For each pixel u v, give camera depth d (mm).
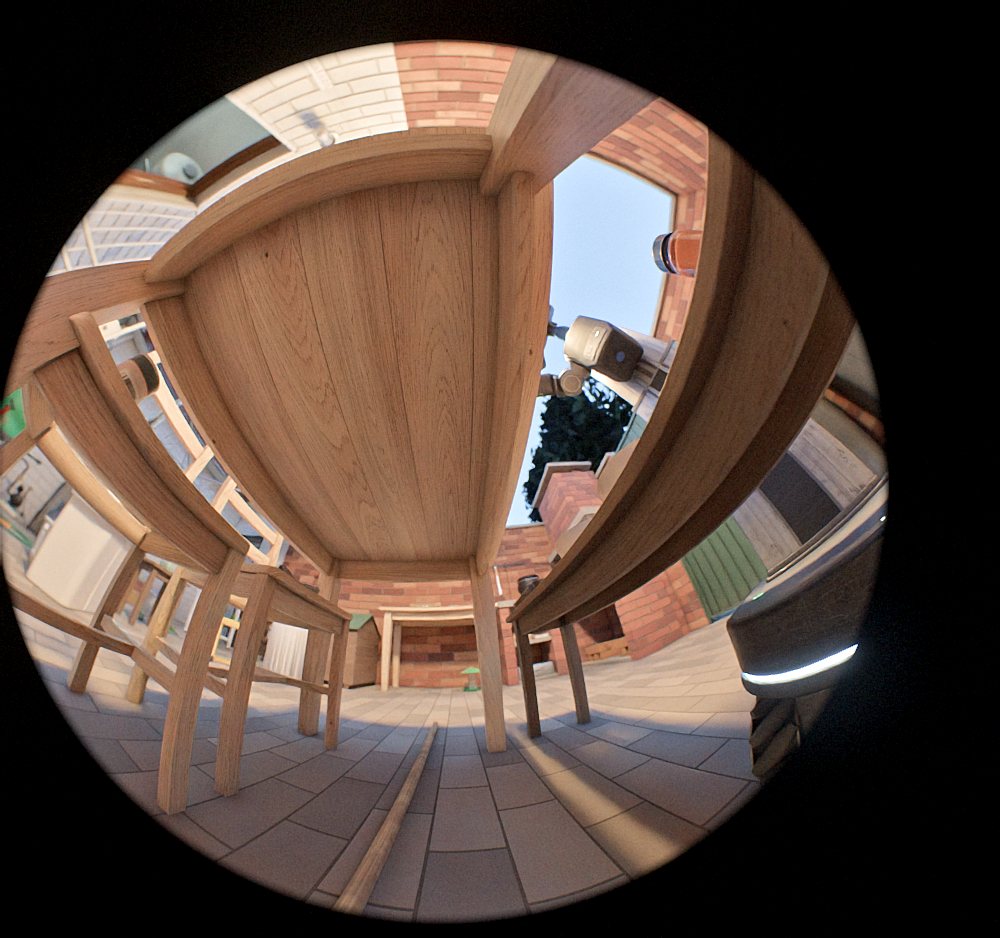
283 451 450
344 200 141
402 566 829
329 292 241
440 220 178
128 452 103
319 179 89
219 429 335
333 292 242
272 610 601
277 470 491
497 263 223
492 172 96
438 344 317
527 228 139
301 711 406
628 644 1107
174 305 156
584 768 170
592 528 268
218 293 189
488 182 116
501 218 164
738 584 639
